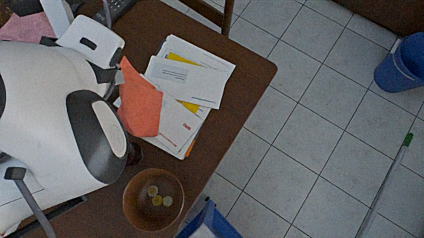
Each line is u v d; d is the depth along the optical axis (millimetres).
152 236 530
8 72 171
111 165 240
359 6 1383
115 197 551
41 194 227
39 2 309
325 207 1243
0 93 167
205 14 775
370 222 1182
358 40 1463
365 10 1382
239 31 1490
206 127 586
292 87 1399
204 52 626
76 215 543
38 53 209
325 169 1288
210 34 645
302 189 1266
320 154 1307
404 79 1192
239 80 613
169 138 572
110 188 556
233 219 1237
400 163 1289
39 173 212
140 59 631
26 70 186
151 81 606
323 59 1437
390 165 1288
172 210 521
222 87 600
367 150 1308
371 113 1356
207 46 637
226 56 629
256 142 1327
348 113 1358
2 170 218
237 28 1495
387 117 1349
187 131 575
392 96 1377
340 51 1448
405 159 1294
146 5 669
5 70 170
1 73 168
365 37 1467
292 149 1315
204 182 556
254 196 1261
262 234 1218
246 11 1522
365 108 1363
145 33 649
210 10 742
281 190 1266
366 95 1381
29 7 313
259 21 1504
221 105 598
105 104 263
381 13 1338
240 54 630
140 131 557
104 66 301
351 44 1457
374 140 1320
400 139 1319
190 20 656
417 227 1214
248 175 1287
